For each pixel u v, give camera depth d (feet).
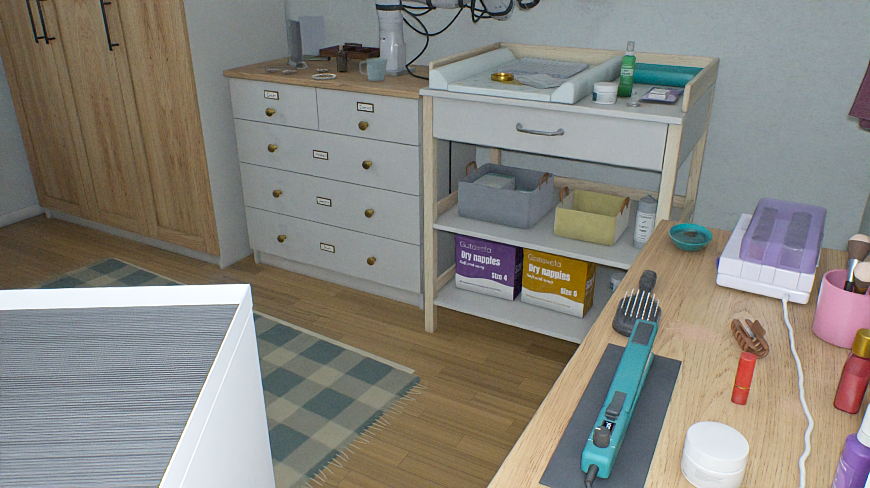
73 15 9.276
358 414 6.731
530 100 6.418
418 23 8.923
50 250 10.351
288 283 9.342
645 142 6.077
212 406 1.673
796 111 7.144
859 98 4.858
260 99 8.629
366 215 8.328
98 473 1.438
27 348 1.879
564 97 6.238
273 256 9.745
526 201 7.253
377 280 8.773
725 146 7.614
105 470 1.448
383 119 7.817
